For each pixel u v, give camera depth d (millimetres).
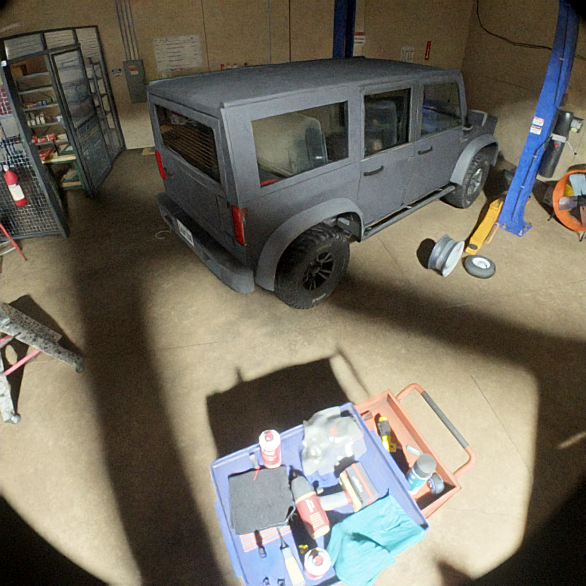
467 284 3303
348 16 5077
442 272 3258
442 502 1071
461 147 3828
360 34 6340
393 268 3532
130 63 5837
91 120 5069
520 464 1884
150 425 2185
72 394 2351
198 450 2056
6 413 2067
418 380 2447
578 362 2467
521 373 2437
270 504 1009
